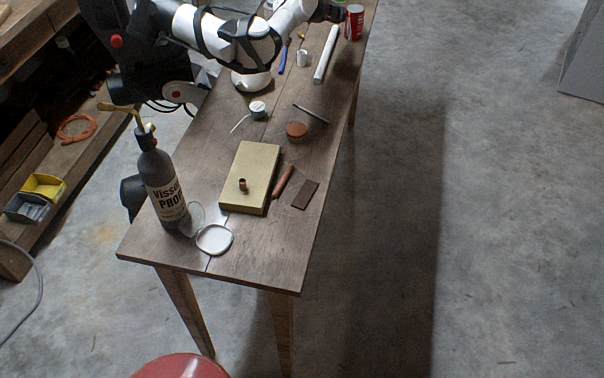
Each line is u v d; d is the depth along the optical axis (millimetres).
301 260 1102
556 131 2652
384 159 2493
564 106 2794
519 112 2753
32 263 1978
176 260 1098
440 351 1830
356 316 1919
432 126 2665
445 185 2381
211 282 2011
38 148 2169
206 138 1362
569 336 1876
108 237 2152
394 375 1769
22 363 1781
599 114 2751
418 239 2167
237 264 1093
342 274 2044
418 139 2595
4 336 1848
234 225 1165
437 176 2419
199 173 1274
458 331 1884
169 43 1402
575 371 1787
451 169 2452
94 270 2041
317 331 1876
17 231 1954
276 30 1174
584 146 2577
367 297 1974
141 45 1372
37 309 1922
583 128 2671
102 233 2166
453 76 2969
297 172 1281
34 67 2663
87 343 1833
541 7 3537
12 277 1972
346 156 2503
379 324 1898
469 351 1832
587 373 1783
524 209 2288
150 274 2032
